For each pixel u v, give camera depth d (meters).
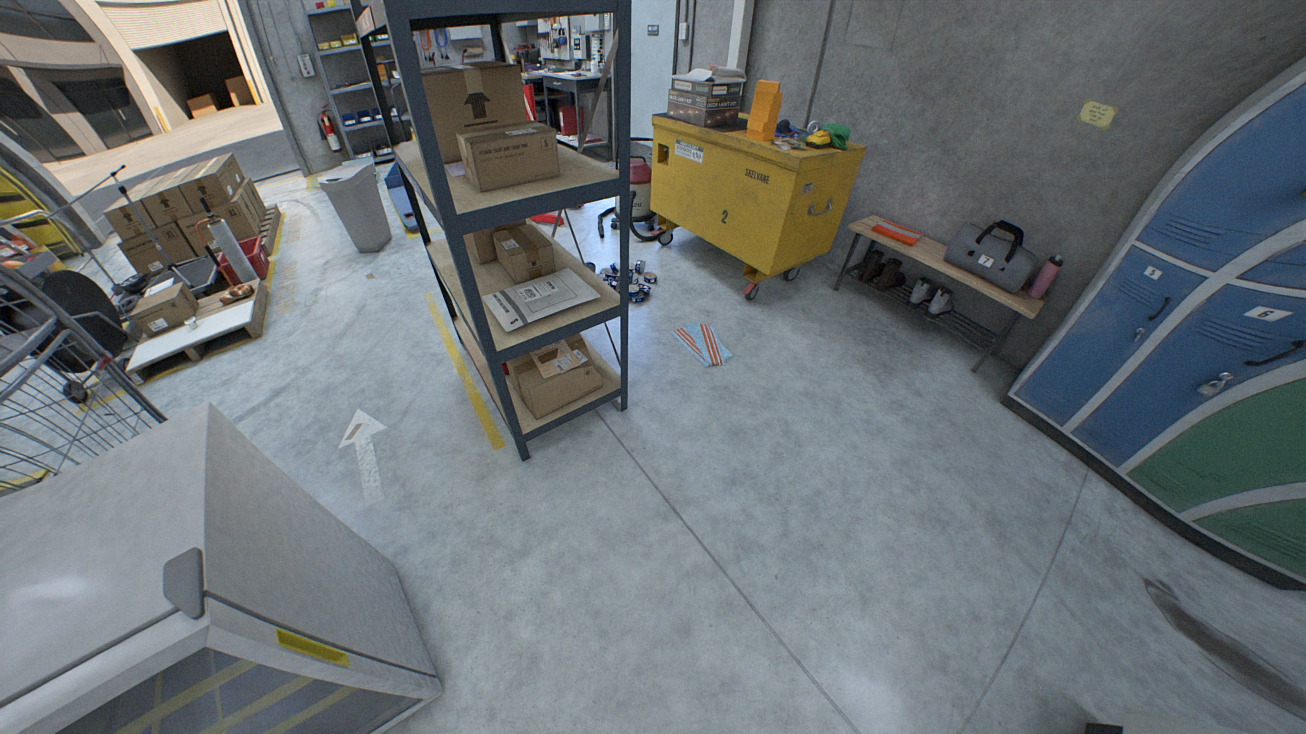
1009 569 1.137
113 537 0.407
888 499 1.366
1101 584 1.041
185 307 1.971
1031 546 1.186
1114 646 0.894
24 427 1.505
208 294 2.276
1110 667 0.856
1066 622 0.975
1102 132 1.206
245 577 0.470
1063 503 1.294
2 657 0.306
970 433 1.577
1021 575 1.116
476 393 1.765
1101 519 1.220
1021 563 1.146
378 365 1.901
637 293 2.272
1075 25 1.124
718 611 1.112
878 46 1.848
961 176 1.798
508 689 0.959
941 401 1.720
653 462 1.503
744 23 2.346
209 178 2.417
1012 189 1.620
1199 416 0.991
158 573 0.383
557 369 1.400
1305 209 0.754
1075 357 1.339
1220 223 0.837
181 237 2.488
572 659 1.019
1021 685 0.872
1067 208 1.444
